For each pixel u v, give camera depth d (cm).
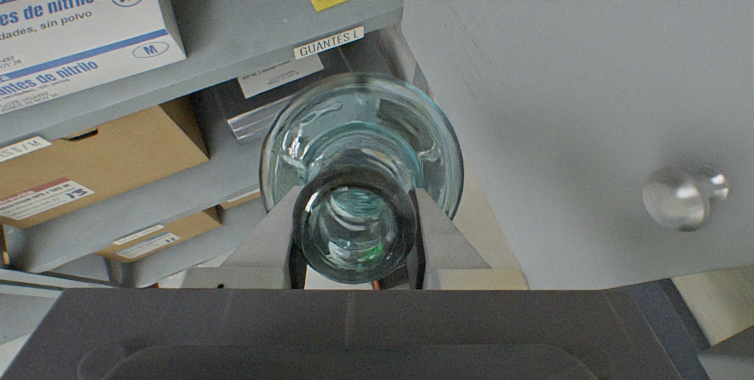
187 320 6.5
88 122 55.6
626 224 30.3
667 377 6.2
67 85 53.1
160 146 83.8
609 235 32.7
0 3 50.7
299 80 89.3
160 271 129.6
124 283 128.2
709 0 19.0
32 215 87.1
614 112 27.3
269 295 6.9
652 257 29.0
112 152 79.1
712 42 19.6
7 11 50.4
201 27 58.3
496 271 9.4
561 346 6.5
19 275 87.2
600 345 6.5
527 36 33.0
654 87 23.6
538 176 39.6
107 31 50.1
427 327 6.6
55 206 87.5
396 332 6.5
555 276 43.9
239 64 57.6
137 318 6.5
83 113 54.0
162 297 6.8
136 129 76.0
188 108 95.2
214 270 9.0
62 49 49.2
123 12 51.0
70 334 6.2
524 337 6.6
